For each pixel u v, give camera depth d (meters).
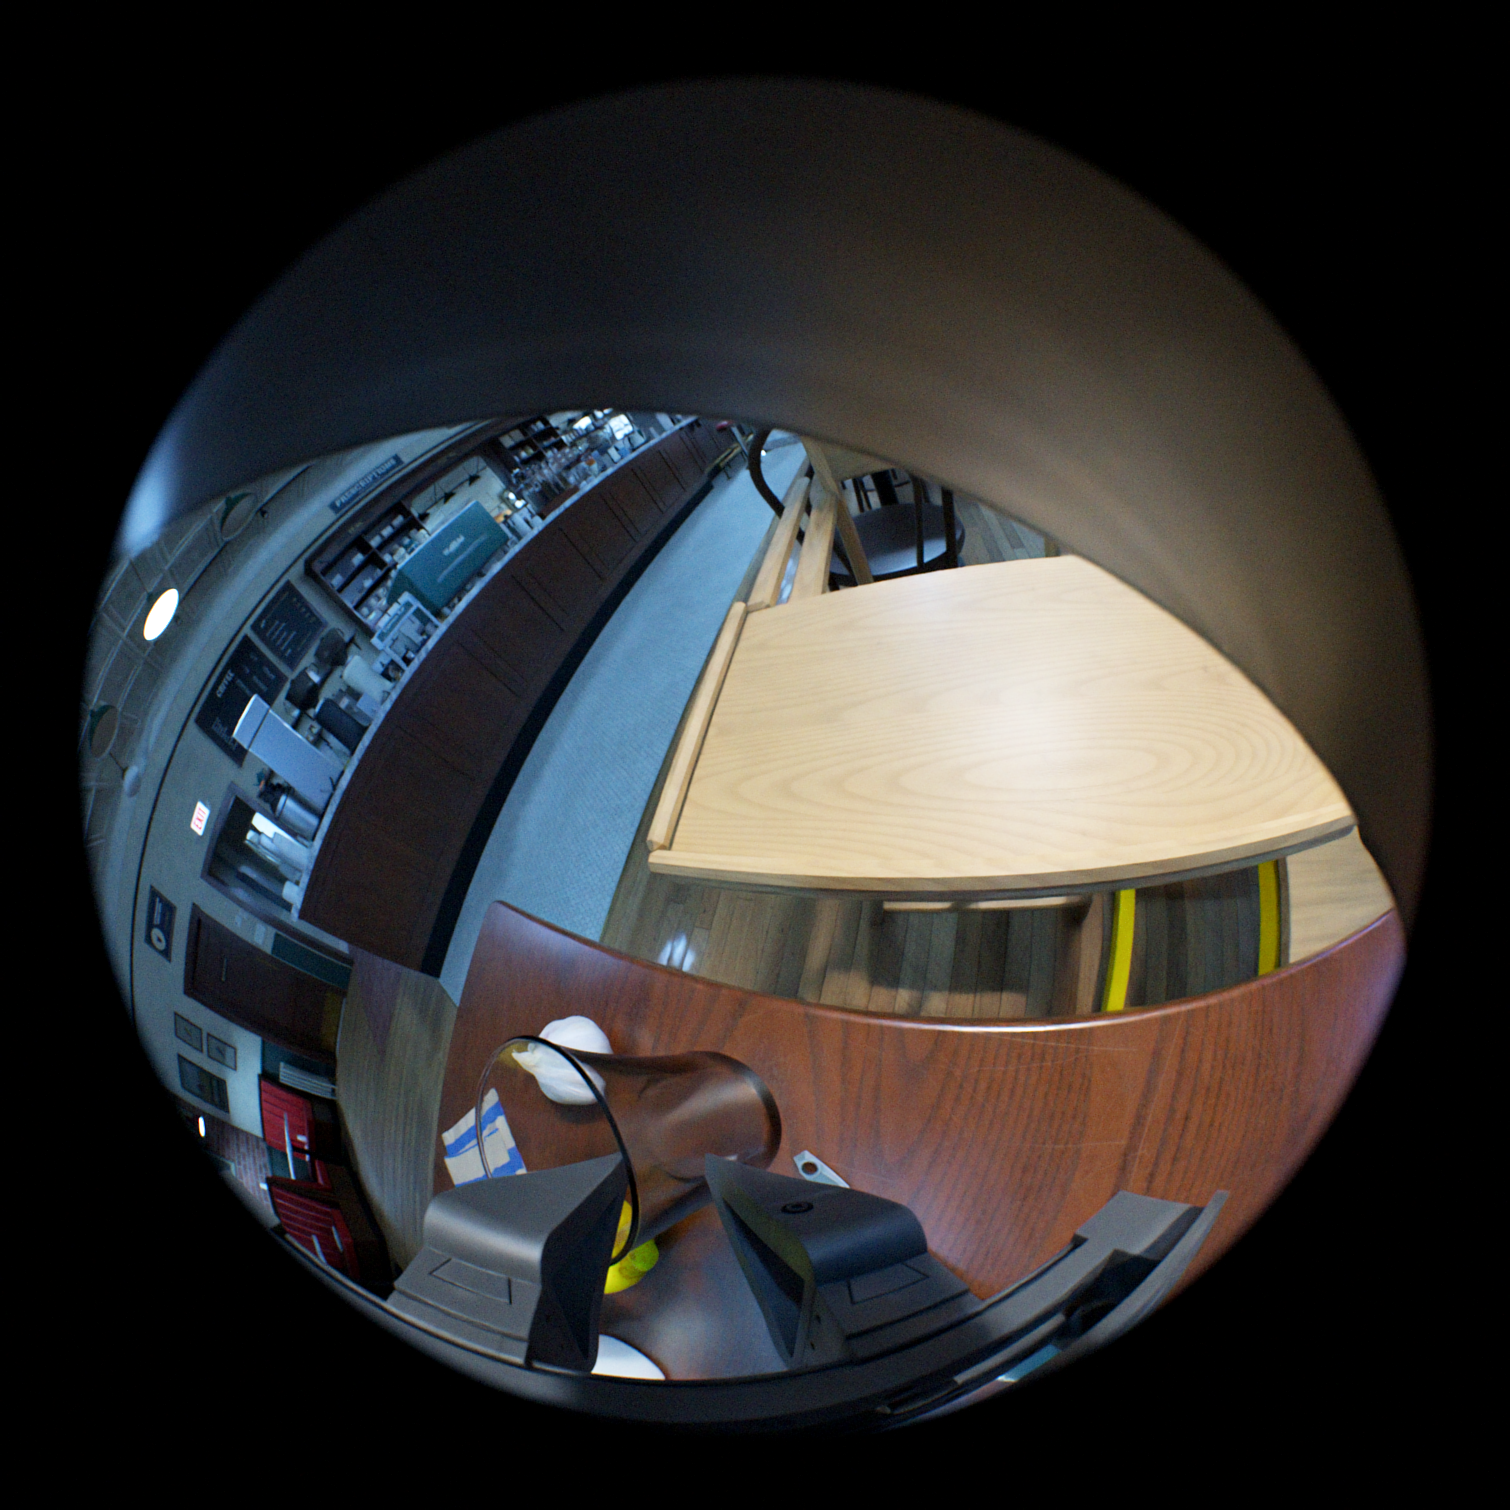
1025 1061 0.097
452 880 1.656
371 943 1.167
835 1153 0.106
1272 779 0.067
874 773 0.179
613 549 2.770
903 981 0.732
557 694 2.371
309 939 1.935
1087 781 0.126
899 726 0.187
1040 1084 0.088
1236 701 0.092
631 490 2.899
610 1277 0.052
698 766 0.236
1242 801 0.076
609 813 1.488
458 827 1.728
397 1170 0.723
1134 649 0.138
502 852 1.741
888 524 0.913
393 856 1.376
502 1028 0.213
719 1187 0.062
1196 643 0.116
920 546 0.704
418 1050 1.233
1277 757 0.067
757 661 0.268
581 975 0.213
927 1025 0.126
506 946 0.259
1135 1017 0.081
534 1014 0.210
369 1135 0.942
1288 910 0.080
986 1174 0.074
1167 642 0.128
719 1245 0.085
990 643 0.186
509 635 2.043
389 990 1.681
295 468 1.105
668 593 2.493
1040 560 0.200
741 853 0.188
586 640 2.579
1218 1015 0.054
